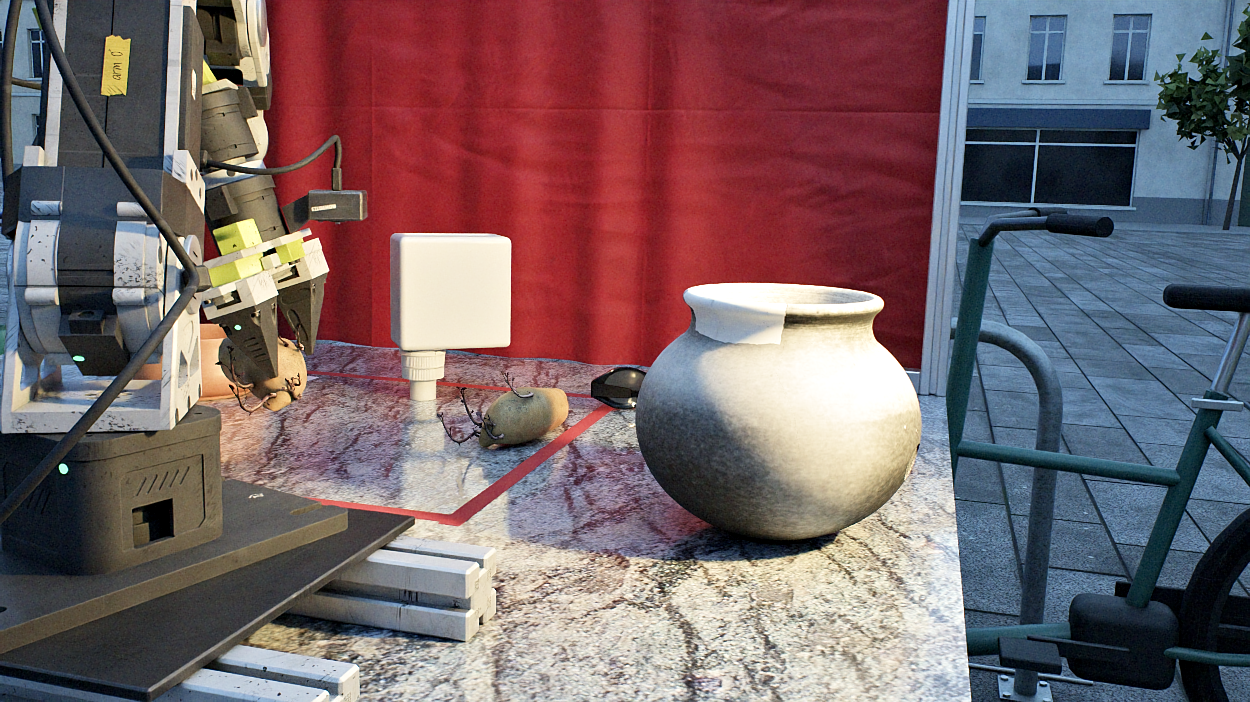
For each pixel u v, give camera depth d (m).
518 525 0.759
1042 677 2.420
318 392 1.184
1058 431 2.235
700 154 1.332
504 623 0.595
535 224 1.413
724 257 1.350
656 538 0.740
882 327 1.311
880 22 1.258
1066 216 1.658
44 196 0.508
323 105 1.481
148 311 0.514
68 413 0.502
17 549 0.523
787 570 0.687
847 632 0.595
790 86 1.290
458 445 0.974
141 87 0.559
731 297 0.792
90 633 0.463
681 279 1.354
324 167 1.496
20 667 0.432
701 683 0.531
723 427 0.667
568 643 0.572
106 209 0.512
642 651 0.565
